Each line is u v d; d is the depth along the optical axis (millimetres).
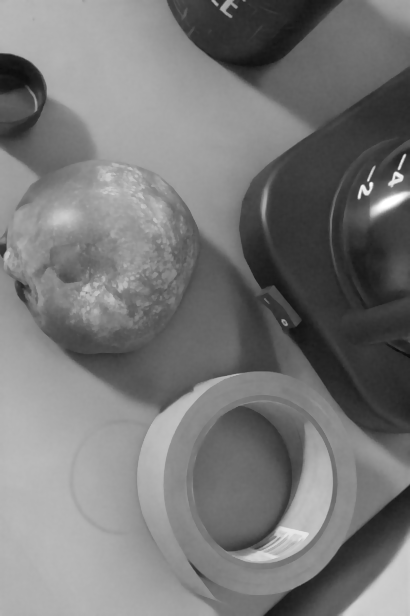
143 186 391
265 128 483
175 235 389
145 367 433
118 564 412
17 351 408
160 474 385
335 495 413
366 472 475
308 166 443
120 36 456
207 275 455
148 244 376
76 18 448
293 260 431
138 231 375
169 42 467
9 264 385
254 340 460
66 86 439
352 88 512
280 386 411
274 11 420
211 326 451
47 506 403
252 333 460
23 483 400
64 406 413
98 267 374
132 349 403
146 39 462
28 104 423
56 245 372
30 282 383
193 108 467
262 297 442
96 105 444
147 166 451
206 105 470
